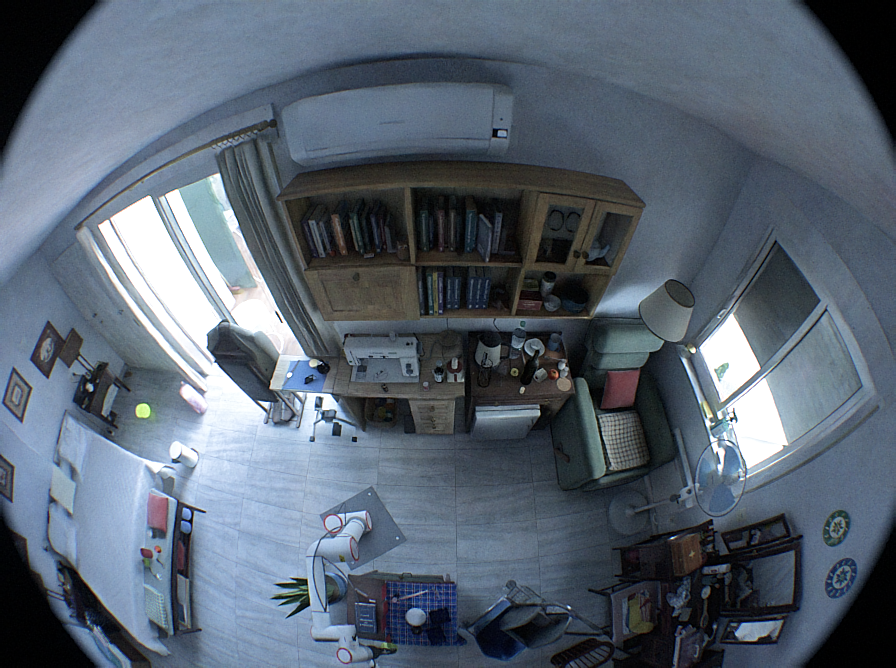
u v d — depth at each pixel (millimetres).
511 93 750
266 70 554
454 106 781
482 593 1571
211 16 146
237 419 2310
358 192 1215
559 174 1075
